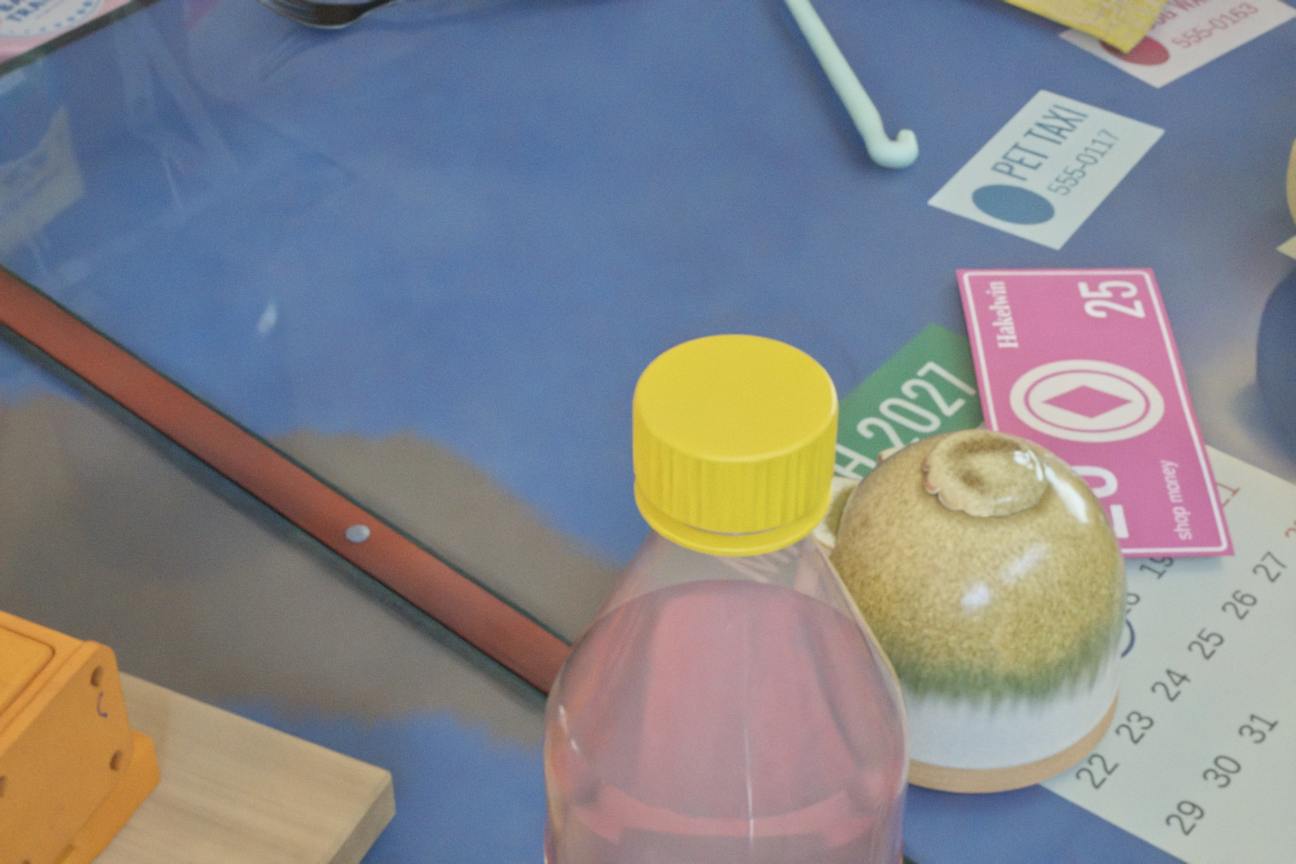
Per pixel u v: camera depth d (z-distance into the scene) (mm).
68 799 528
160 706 606
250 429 721
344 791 584
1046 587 578
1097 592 587
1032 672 583
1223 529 681
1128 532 681
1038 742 599
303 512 691
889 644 587
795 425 381
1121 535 680
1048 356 744
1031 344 748
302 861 566
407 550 678
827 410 384
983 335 752
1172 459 705
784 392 388
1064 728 601
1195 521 684
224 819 577
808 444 379
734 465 376
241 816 577
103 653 526
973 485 580
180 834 573
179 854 568
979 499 578
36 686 515
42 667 520
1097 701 606
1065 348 747
